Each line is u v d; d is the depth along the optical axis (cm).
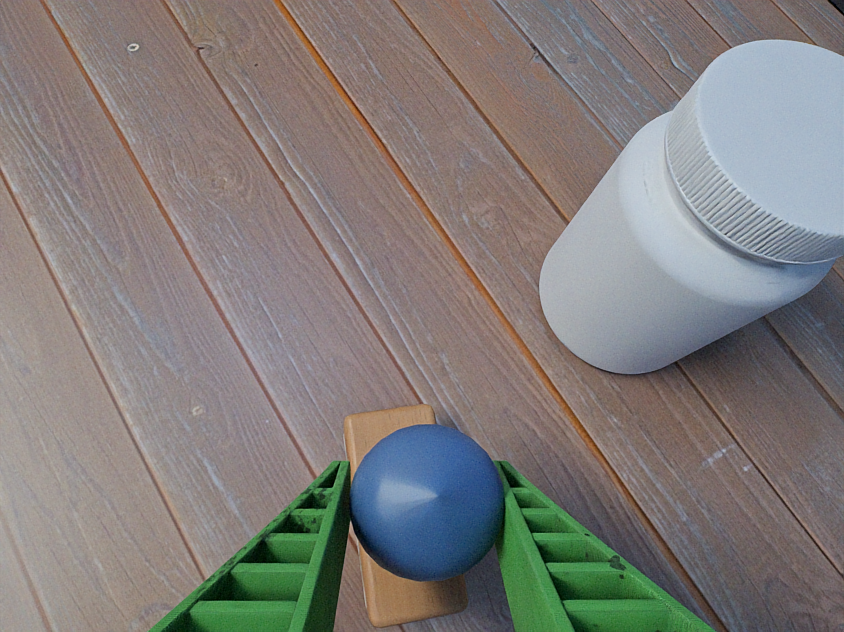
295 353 18.5
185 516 16.4
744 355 20.2
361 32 23.4
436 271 20.0
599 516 17.8
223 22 22.7
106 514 16.2
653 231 13.2
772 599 17.5
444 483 10.4
